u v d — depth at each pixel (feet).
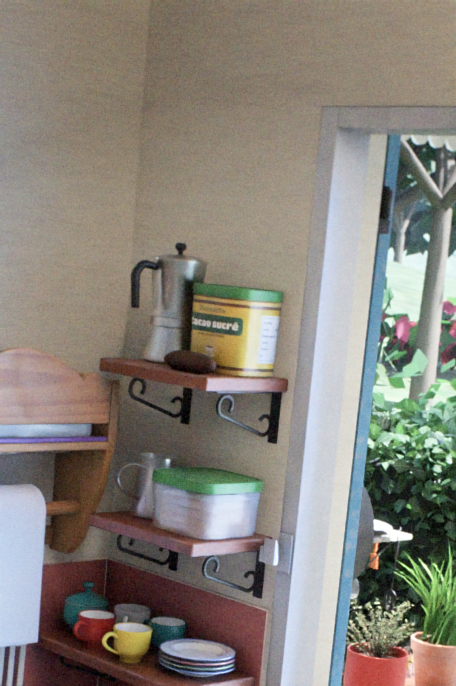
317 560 7.538
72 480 7.917
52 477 8.032
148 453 7.757
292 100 7.151
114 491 8.351
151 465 7.598
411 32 6.613
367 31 6.789
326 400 7.326
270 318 7.166
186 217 7.746
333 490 7.677
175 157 7.766
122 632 7.560
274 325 7.200
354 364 7.580
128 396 8.196
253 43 7.302
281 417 7.381
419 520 22.749
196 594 7.889
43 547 7.657
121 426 8.260
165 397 7.980
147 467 7.609
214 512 7.215
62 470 7.971
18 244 7.557
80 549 8.279
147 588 8.169
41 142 7.522
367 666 10.576
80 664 8.419
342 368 7.358
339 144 7.004
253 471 7.553
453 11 6.443
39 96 7.455
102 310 8.025
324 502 7.480
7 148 7.390
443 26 6.487
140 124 7.934
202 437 7.801
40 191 7.581
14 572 7.560
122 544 8.341
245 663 7.666
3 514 7.438
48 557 8.132
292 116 7.160
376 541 20.420
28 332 7.717
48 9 7.382
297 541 7.401
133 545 8.273
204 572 7.284
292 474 7.365
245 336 7.094
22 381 7.223
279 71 7.195
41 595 8.113
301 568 7.466
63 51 7.497
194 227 7.709
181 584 7.967
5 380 7.152
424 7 6.551
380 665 10.557
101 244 7.925
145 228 7.980
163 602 8.083
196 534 7.243
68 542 7.987
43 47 7.409
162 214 7.875
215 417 7.718
